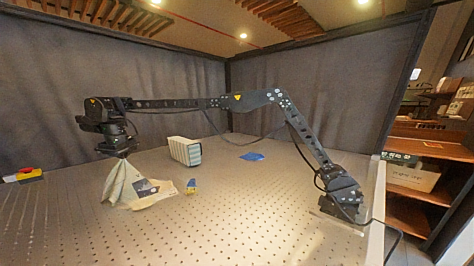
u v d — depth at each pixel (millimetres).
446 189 1145
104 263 358
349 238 416
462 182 995
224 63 1490
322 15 2352
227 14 2298
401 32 782
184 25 2621
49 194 627
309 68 1089
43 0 1808
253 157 989
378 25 787
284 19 2326
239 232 438
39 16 673
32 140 780
